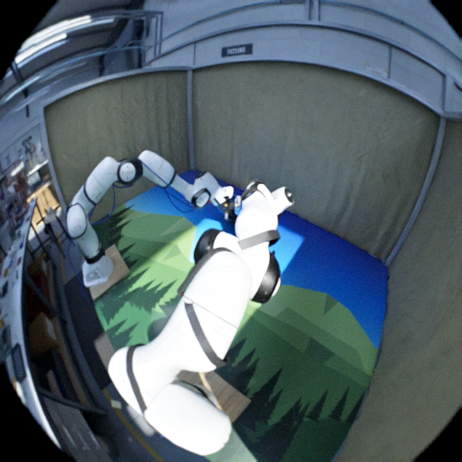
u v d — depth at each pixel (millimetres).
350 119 746
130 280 762
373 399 318
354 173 870
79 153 782
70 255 1795
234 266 293
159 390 183
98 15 736
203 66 1104
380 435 140
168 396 180
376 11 474
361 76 584
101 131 871
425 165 540
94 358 952
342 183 946
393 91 505
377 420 210
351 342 578
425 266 450
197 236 1038
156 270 832
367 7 516
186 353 212
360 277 843
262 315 703
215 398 425
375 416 238
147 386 180
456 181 287
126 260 851
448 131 324
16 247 605
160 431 138
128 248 918
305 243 1039
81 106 649
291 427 346
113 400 730
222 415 186
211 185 902
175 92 1224
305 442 288
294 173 1124
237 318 270
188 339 223
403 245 757
